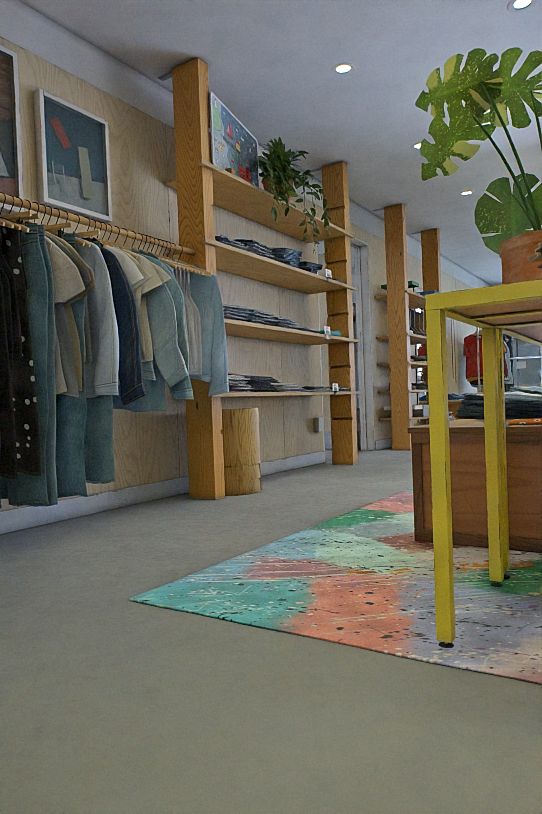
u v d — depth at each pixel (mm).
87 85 3114
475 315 1417
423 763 871
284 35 3143
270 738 952
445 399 1247
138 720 1022
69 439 2491
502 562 1655
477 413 2715
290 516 2790
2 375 2222
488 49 3340
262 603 1579
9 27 2752
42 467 2329
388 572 1823
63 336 2417
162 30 3061
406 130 4319
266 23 3037
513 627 1356
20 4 2802
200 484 3411
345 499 3206
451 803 783
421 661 1208
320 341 4730
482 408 2671
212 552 2167
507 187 1916
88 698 1107
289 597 1624
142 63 3349
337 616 1463
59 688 1151
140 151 3426
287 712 1030
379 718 999
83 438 2486
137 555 2165
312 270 4261
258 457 3591
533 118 4204
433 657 1211
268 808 787
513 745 907
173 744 945
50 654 1313
